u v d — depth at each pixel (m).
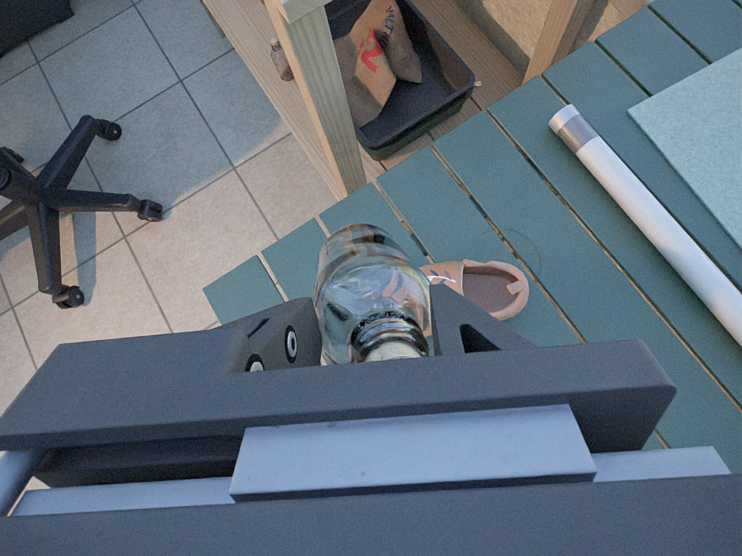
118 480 0.060
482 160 0.388
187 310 1.151
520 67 0.889
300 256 0.385
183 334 0.061
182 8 1.400
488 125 0.396
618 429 0.051
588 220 0.365
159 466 0.057
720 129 0.369
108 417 0.051
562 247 0.362
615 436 0.052
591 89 0.394
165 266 1.189
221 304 0.382
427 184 0.389
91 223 1.246
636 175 0.371
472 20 0.943
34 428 0.051
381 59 0.795
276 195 1.204
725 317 0.321
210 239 1.194
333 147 0.563
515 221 0.372
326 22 0.384
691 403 0.324
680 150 0.369
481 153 0.390
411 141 0.858
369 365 0.052
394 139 0.806
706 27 0.396
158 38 1.381
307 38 0.387
